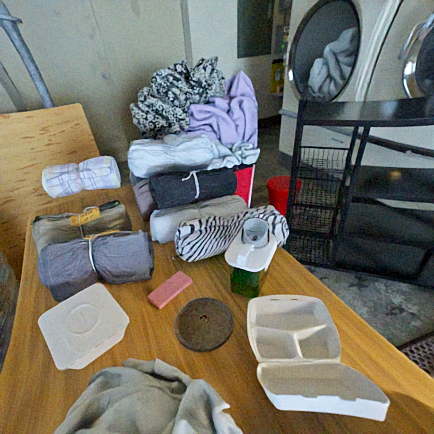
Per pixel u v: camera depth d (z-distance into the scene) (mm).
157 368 568
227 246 842
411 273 1634
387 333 1453
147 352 643
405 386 562
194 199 1090
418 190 1369
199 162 1092
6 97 2818
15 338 703
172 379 549
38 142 1573
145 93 1690
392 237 1493
